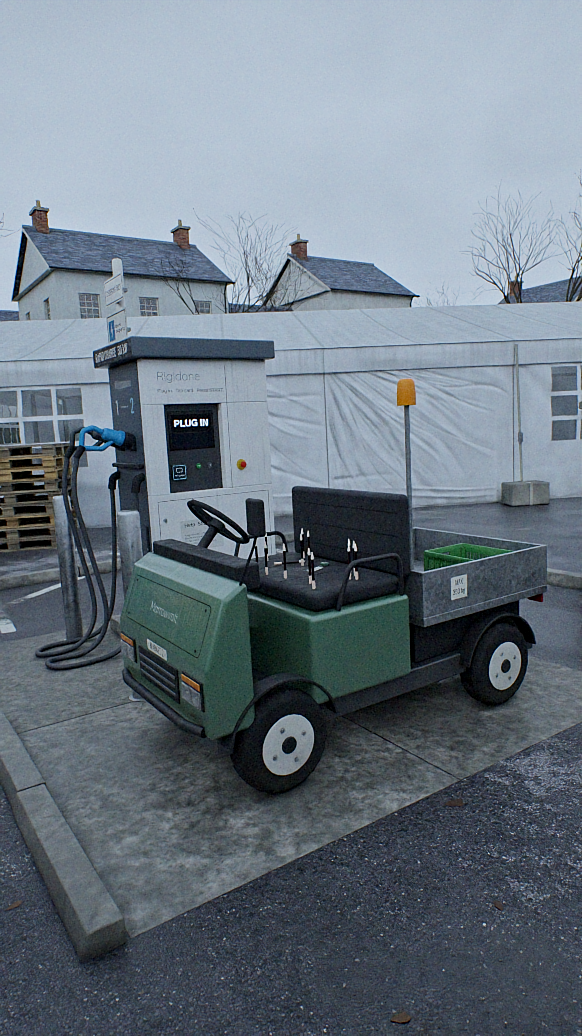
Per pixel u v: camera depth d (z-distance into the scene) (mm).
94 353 4508
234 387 4411
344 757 2808
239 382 4429
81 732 3173
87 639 4575
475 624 3160
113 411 4552
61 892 1980
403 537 2829
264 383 4536
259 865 2144
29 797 2480
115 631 4733
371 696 2827
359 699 2791
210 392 4318
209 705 2343
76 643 4400
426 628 3034
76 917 1861
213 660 2331
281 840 2268
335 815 2396
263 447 4574
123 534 3396
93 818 2455
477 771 2644
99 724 3250
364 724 3104
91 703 3510
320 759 2801
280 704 2488
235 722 2402
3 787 2687
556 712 3127
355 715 3205
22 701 3584
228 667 2366
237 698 2398
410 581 2920
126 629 2982
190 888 2053
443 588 2930
